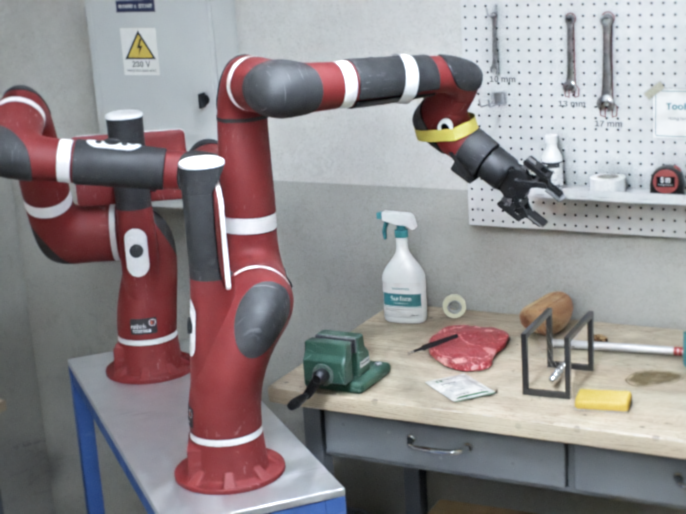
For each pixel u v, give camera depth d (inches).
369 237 135.10
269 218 103.59
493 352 117.48
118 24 136.49
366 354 113.14
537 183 105.05
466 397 109.03
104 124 140.72
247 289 97.72
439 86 101.68
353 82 97.51
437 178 129.86
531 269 127.87
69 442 161.90
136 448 107.37
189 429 110.49
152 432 110.37
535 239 126.85
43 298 157.59
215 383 97.22
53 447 163.36
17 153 107.00
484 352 117.39
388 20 127.78
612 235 123.23
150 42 135.27
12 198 155.40
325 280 138.89
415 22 126.56
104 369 125.89
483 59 123.49
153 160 107.97
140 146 108.71
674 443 98.91
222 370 96.85
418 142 129.76
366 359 113.17
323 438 116.59
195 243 95.82
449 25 125.06
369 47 129.45
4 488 157.74
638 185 119.93
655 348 115.34
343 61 98.40
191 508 96.27
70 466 162.90
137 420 113.10
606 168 120.87
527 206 107.69
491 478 110.13
